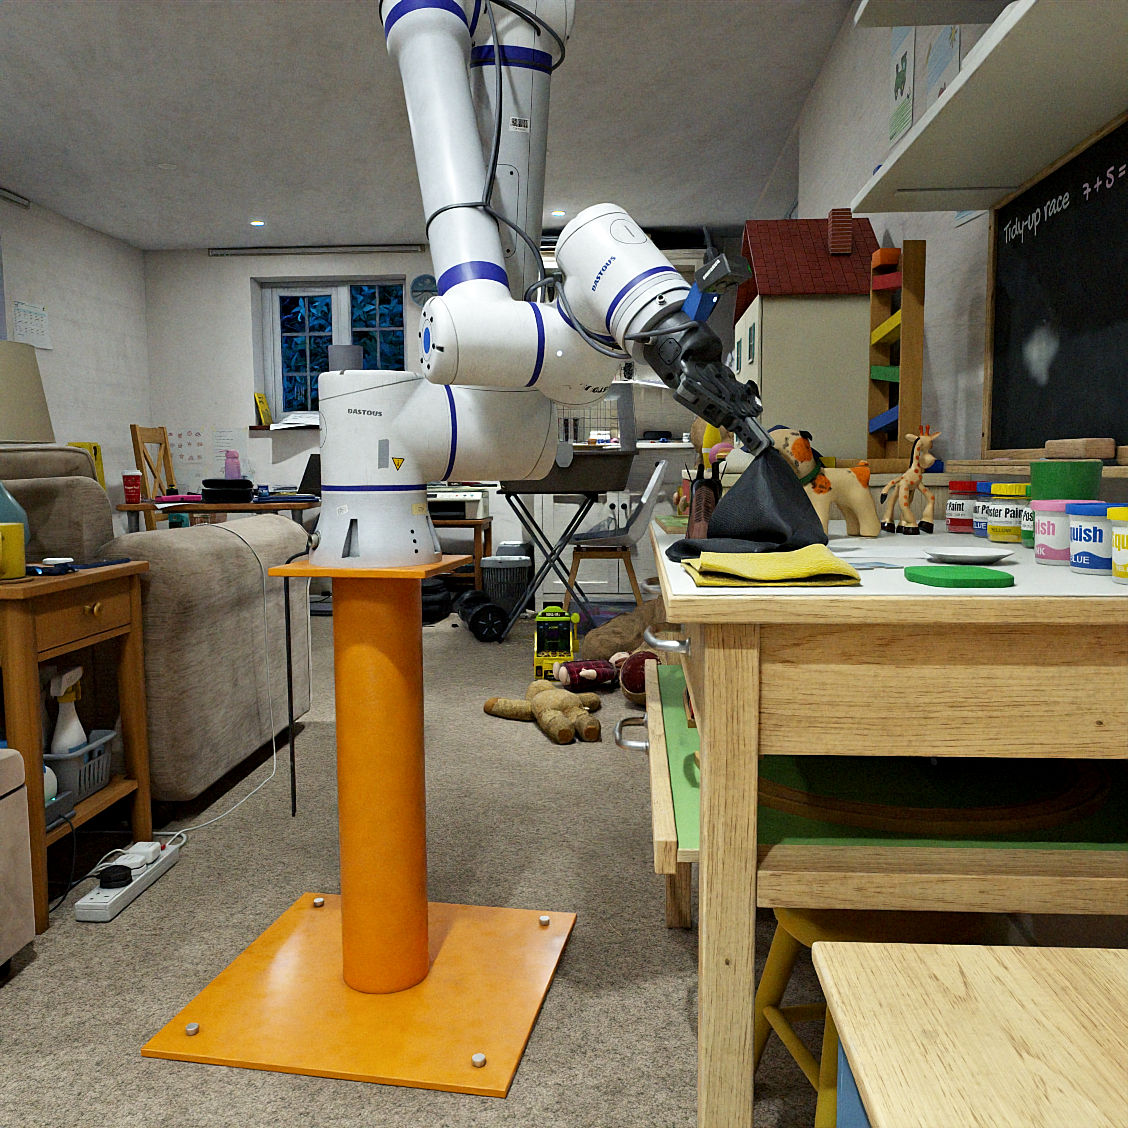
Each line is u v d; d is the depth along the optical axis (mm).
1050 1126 553
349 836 1541
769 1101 1305
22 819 1632
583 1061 1394
